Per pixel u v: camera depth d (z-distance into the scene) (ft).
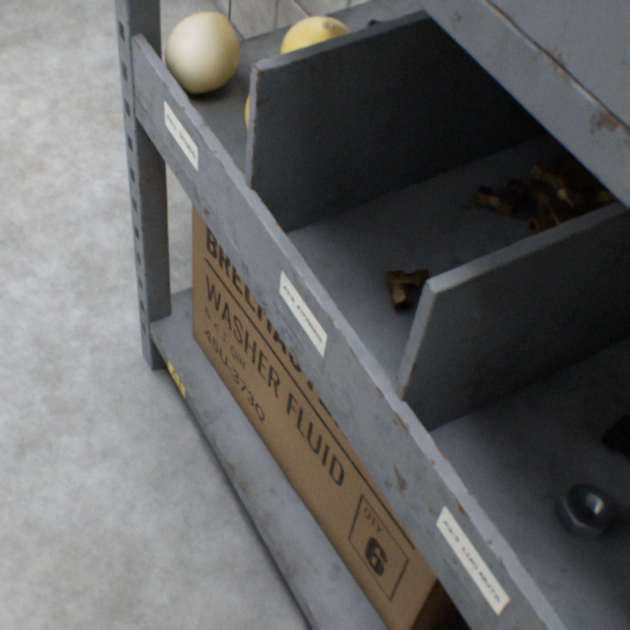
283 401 3.468
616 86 1.227
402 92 2.611
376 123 2.658
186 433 4.342
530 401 2.496
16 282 4.871
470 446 2.412
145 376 4.529
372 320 2.652
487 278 1.944
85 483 4.185
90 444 4.303
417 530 2.311
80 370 4.546
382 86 2.553
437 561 2.267
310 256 2.793
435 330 2.009
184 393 4.083
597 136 1.289
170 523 4.074
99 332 4.684
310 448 3.401
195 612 3.841
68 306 4.780
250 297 3.359
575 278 2.152
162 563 3.965
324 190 2.774
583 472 2.371
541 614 1.907
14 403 4.431
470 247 2.820
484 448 2.409
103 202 5.218
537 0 1.304
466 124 2.865
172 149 3.045
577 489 2.276
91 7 6.295
